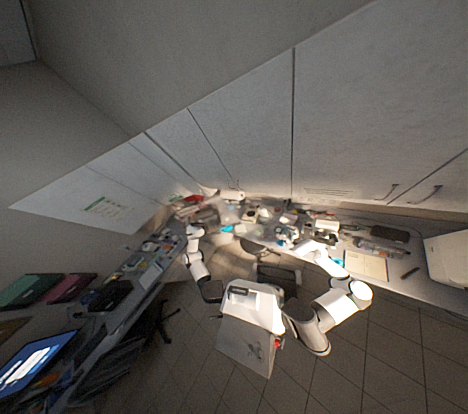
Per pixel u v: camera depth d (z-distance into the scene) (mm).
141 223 1309
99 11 465
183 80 573
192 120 446
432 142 256
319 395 967
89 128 1026
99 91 846
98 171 939
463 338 910
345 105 256
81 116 978
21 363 980
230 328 464
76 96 934
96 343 1187
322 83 241
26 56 725
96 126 1052
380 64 198
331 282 563
